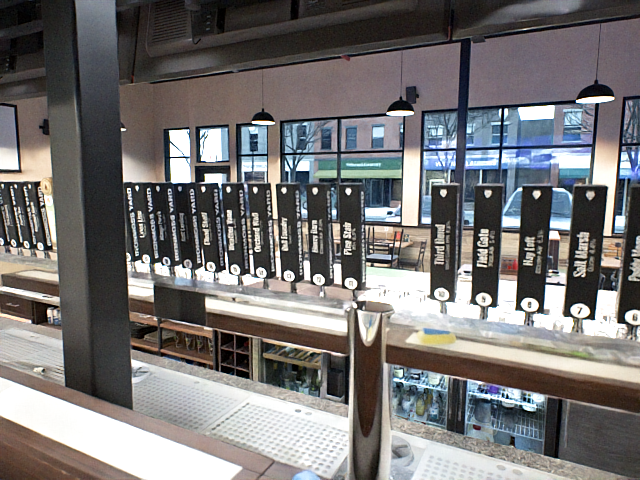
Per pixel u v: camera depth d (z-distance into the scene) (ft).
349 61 28.088
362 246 3.674
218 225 4.368
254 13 6.378
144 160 35.840
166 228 4.624
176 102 35.102
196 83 33.976
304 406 4.856
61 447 2.641
